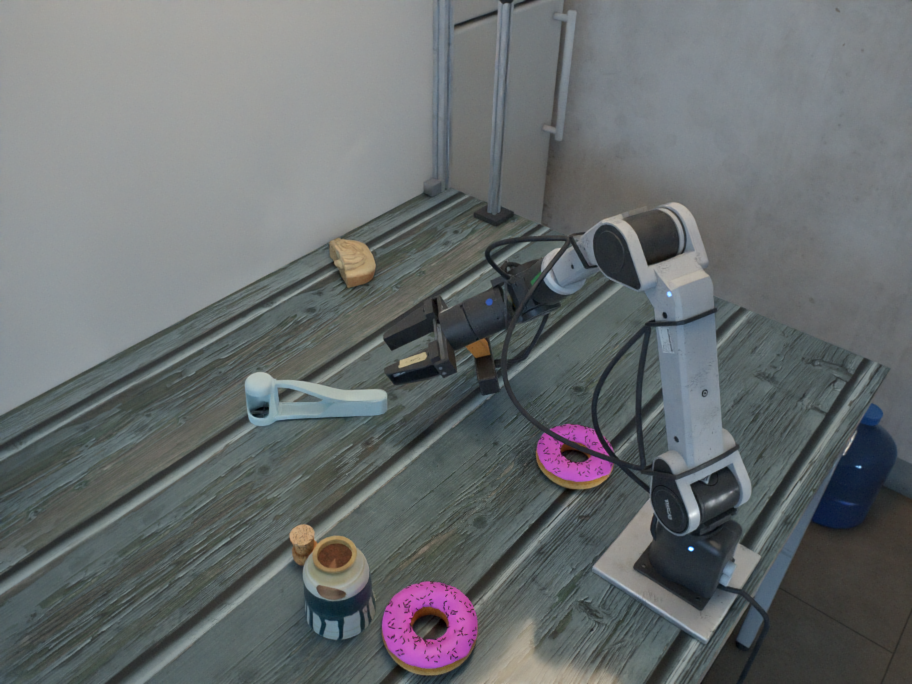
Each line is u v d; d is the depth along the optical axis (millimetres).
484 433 1113
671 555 886
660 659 846
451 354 1034
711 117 1943
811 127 1798
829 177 1825
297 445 1088
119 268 1176
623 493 1030
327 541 840
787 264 1995
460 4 1689
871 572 1893
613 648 855
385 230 1554
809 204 1885
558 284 947
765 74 1809
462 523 987
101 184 1097
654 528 904
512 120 2033
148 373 1202
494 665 838
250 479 1038
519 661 842
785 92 1799
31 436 1093
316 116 1356
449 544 961
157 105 1114
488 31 1803
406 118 1540
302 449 1082
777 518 1001
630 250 769
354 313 1334
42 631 859
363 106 1434
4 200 1002
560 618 883
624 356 1254
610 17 1992
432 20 1481
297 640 857
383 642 857
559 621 880
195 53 1126
